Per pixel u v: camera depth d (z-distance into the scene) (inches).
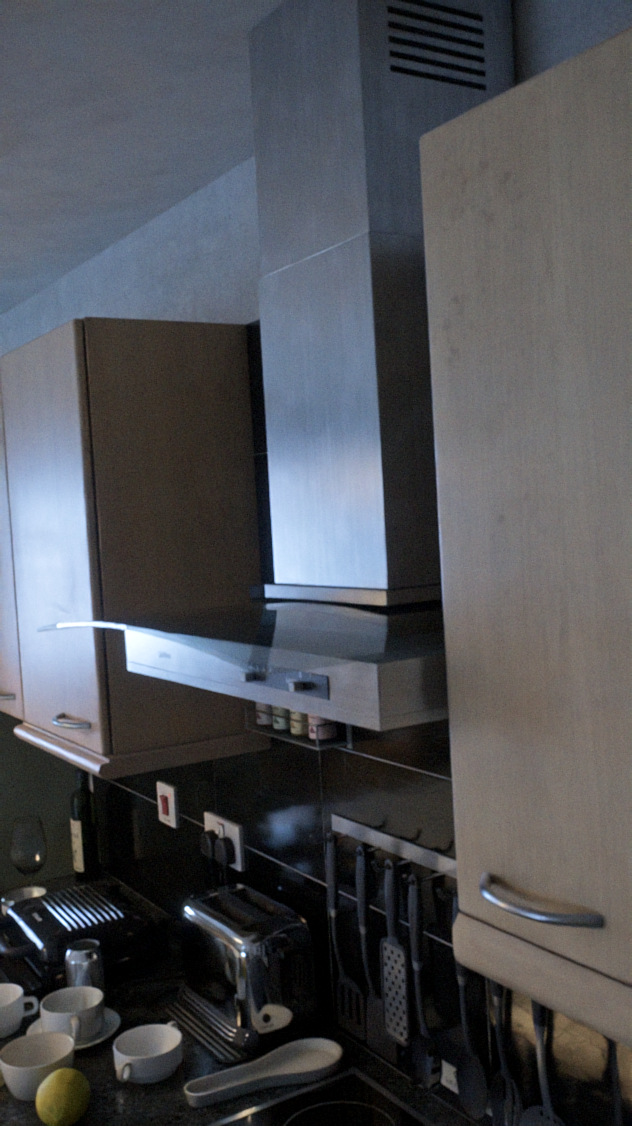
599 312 32.07
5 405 82.12
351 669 40.27
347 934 69.84
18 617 83.29
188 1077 66.91
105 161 72.89
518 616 35.98
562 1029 53.59
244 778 80.38
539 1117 52.81
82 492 69.59
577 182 32.42
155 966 83.84
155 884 96.35
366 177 46.93
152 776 95.12
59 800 108.09
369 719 39.51
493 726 37.45
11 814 105.53
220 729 74.56
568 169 32.69
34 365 75.74
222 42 55.62
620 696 32.48
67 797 108.53
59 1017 70.73
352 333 48.35
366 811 66.93
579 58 32.01
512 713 36.58
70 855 108.75
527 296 34.54
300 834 73.99
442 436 38.63
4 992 76.50
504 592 36.48
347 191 48.14
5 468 83.37
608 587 32.56
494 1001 54.80
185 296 83.65
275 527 55.38
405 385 47.94
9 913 86.76
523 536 35.50
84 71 58.21
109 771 69.78
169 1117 62.56
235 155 73.18
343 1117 61.24
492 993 54.85
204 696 73.88
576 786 34.30
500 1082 55.95
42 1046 68.75
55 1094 61.32
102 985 77.05
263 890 79.14
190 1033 72.28
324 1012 73.02
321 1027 72.08
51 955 78.56
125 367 70.60
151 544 71.70
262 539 75.45
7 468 82.97
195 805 88.00
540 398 34.39
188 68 58.59
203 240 80.45
